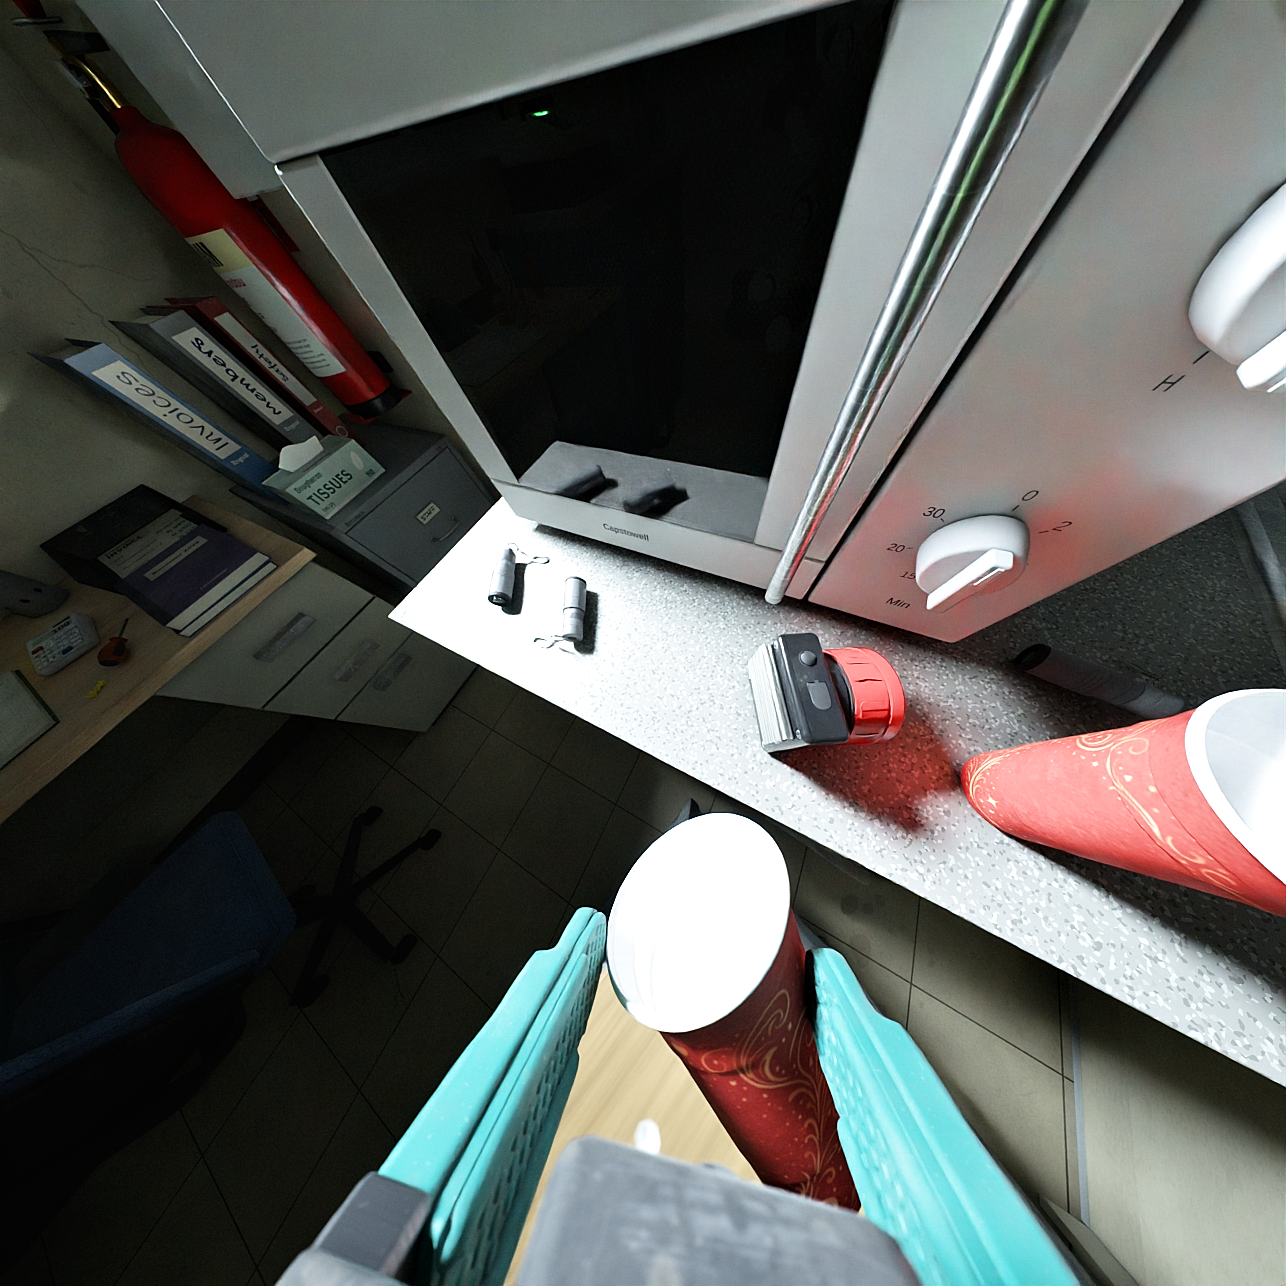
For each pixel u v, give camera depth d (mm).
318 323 632
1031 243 83
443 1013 830
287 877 1038
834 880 853
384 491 797
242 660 656
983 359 95
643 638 256
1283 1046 127
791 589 230
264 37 104
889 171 76
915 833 174
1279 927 141
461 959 878
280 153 132
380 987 872
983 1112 649
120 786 881
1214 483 95
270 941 577
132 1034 414
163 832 1023
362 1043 823
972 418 107
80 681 560
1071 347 86
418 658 1016
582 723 1155
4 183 561
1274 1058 126
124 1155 783
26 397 635
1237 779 115
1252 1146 438
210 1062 518
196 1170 755
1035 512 122
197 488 851
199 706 961
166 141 455
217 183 493
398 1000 854
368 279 164
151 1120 468
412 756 1181
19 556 681
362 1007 857
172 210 487
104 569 719
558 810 1026
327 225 149
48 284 617
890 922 800
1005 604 162
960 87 65
